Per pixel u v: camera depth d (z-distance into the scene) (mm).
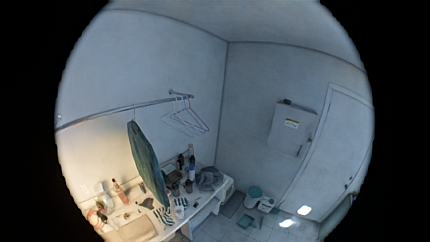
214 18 814
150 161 565
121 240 411
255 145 1700
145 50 756
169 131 1217
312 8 308
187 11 687
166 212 782
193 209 880
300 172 1346
